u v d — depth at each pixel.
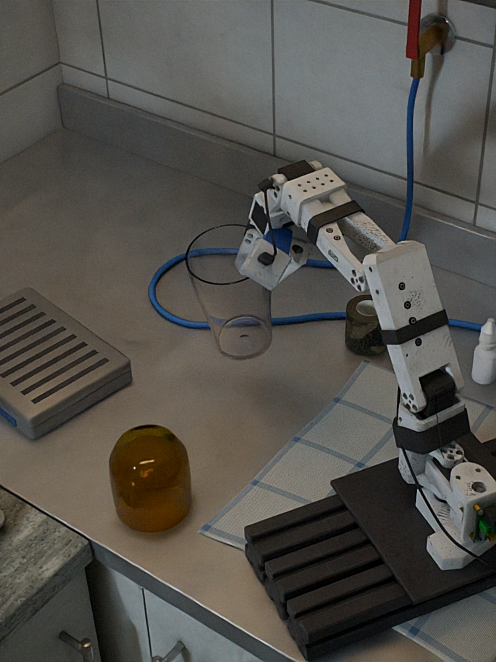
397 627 1.033
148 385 1.300
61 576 1.106
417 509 1.080
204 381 1.303
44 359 1.291
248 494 1.164
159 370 1.320
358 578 1.026
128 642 1.228
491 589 1.064
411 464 1.058
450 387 1.010
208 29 1.506
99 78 1.687
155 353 1.344
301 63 1.441
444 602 1.043
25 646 1.122
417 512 1.077
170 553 1.109
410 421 1.019
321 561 1.051
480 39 1.270
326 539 1.076
